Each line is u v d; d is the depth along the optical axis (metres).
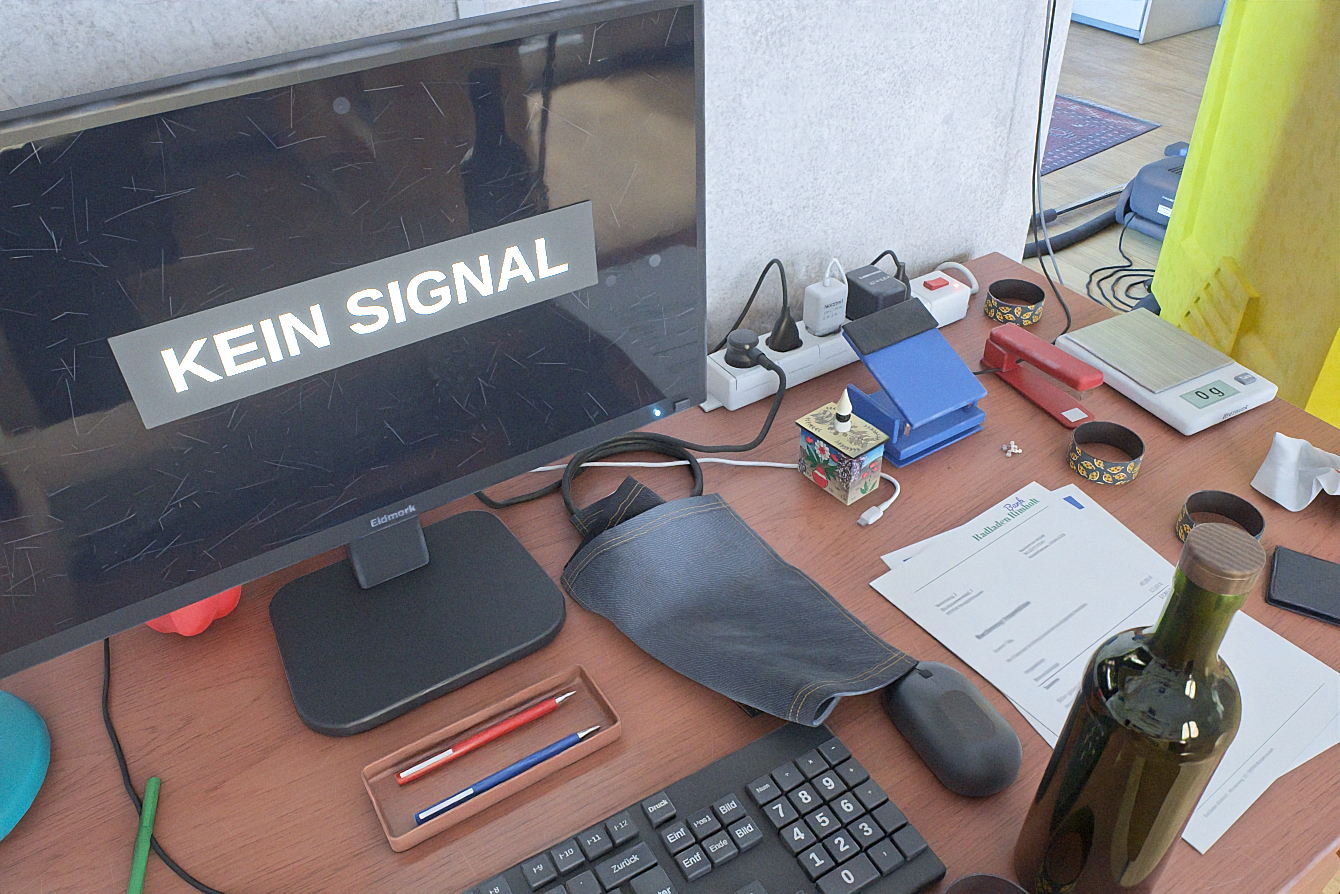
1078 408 0.972
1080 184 3.170
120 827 0.645
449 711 0.714
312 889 0.609
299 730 0.704
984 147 1.187
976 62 1.105
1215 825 0.620
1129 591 0.782
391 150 0.559
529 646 0.745
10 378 0.511
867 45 1.009
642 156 0.651
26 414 0.525
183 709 0.721
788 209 1.069
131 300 0.525
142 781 0.673
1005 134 1.195
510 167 0.605
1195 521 0.847
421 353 0.639
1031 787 0.650
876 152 1.095
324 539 0.675
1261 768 0.651
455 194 0.594
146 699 0.729
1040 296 1.124
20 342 0.505
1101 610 0.767
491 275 0.636
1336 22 1.478
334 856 0.626
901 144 1.109
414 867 0.619
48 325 0.508
